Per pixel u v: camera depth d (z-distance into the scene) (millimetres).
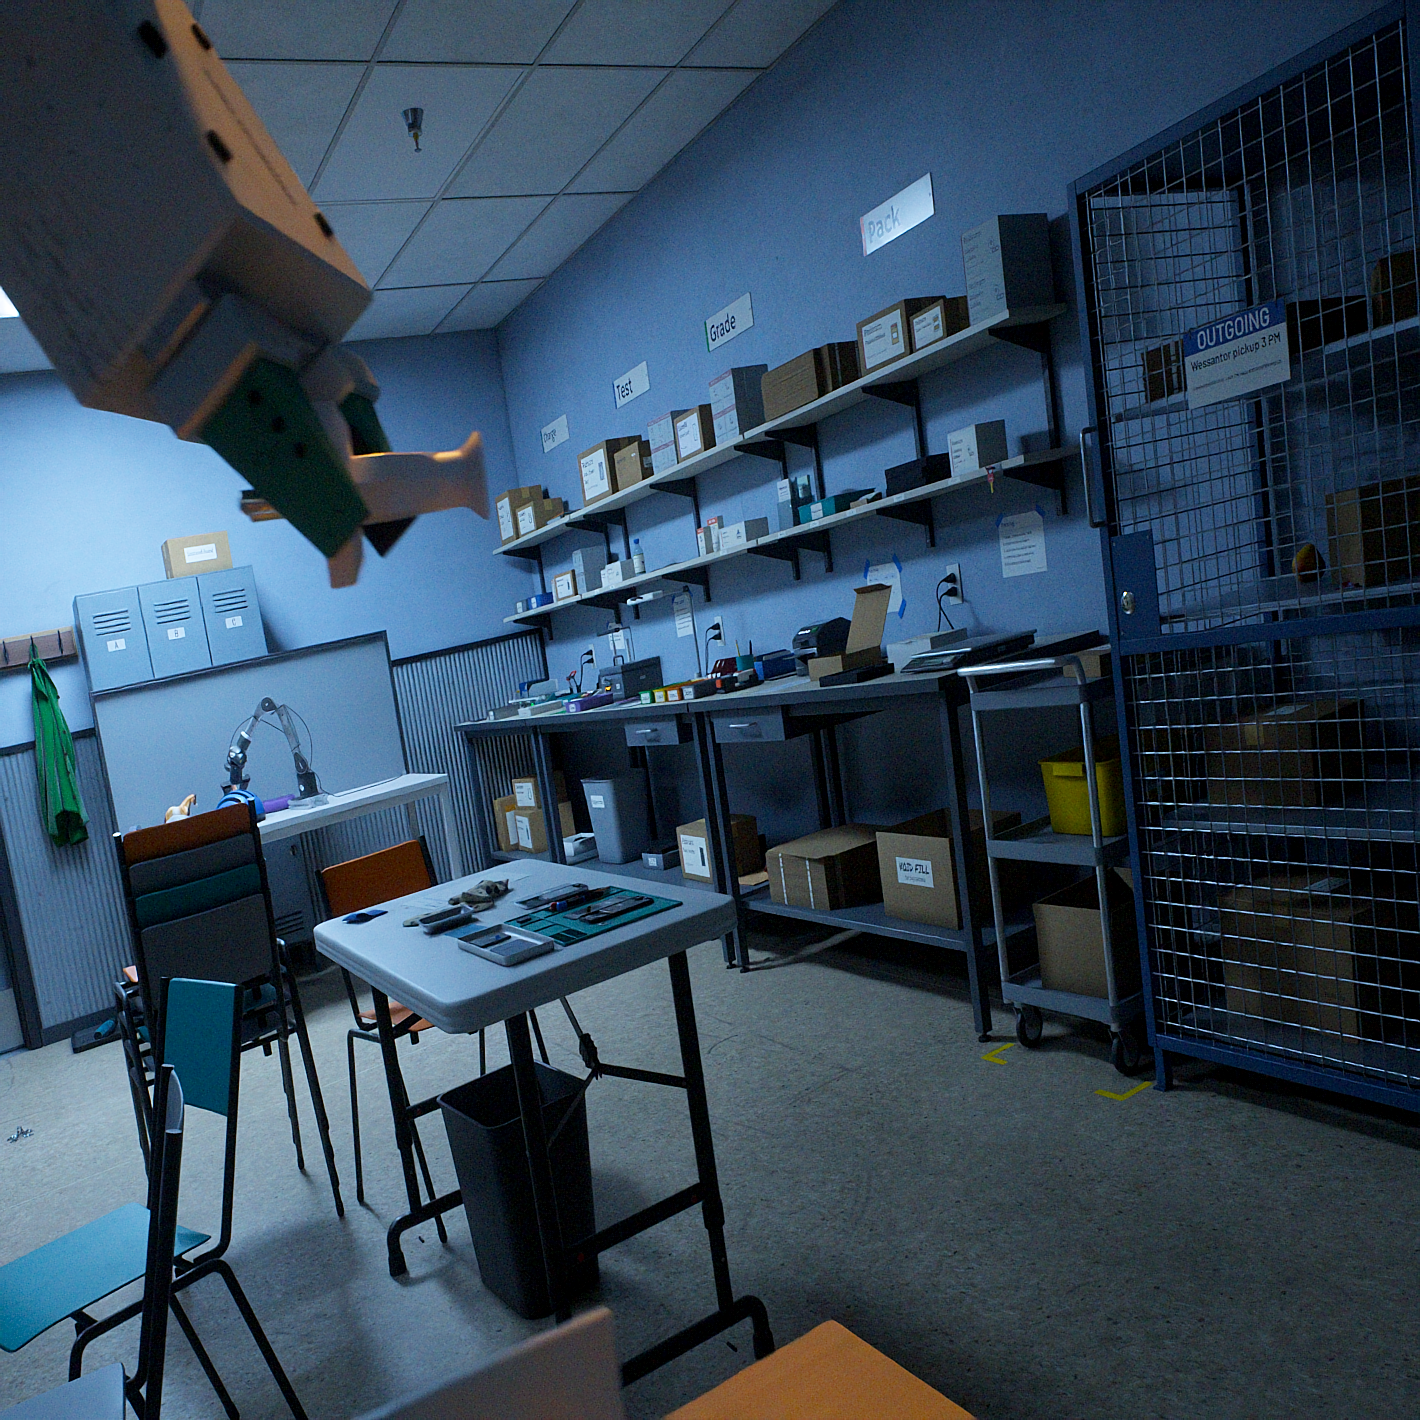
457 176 5332
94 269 264
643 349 6306
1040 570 4179
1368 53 2503
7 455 6610
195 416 270
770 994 4773
